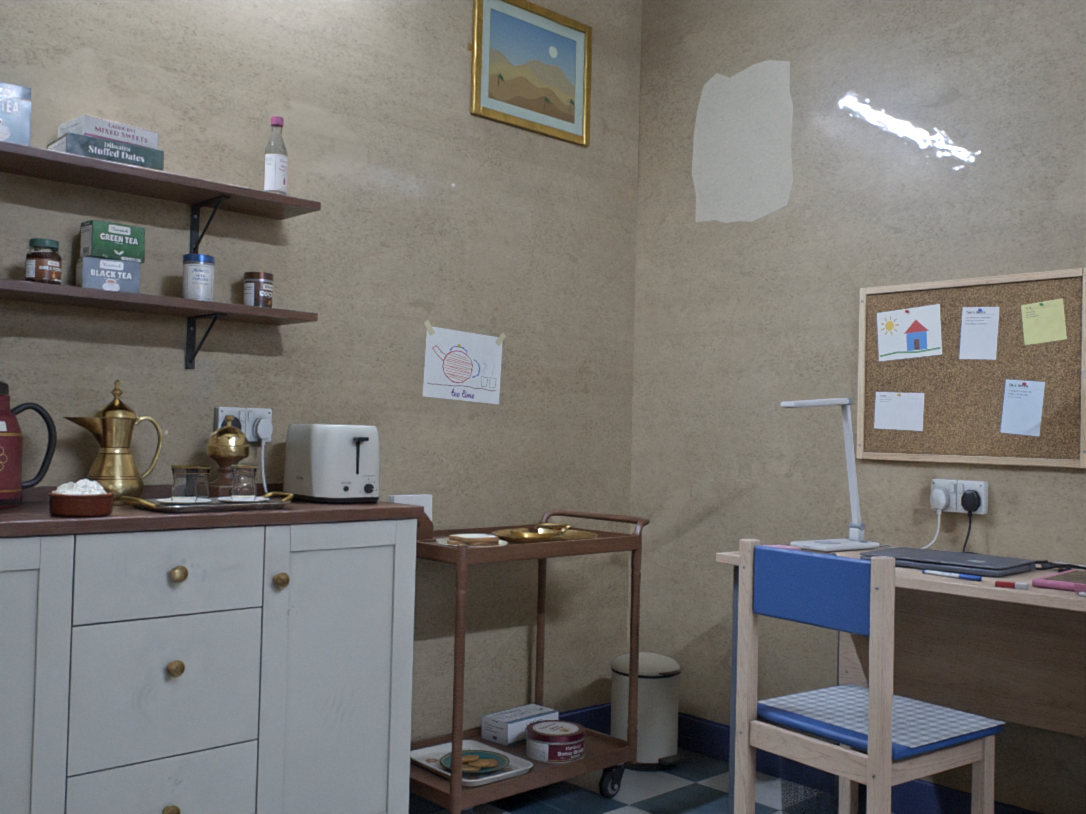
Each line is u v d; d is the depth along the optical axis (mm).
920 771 2100
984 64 2856
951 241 2907
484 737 3137
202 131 2643
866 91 3113
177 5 2598
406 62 3071
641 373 3720
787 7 3325
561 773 2834
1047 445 2690
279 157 2609
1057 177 2706
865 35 3121
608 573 3662
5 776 1919
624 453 3718
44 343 2385
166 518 2103
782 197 3314
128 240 2408
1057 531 2677
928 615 2761
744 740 2294
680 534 3567
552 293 3476
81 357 2441
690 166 3590
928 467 2933
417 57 3098
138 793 2079
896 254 3025
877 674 2026
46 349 2388
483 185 3272
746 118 3425
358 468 2539
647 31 3754
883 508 3028
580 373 3566
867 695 2455
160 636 2109
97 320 2466
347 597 2418
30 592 1948
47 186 2389
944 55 2940
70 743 1990
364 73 2972
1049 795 2669
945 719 2260
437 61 3149
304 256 2841
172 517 2111
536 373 3427
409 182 3079
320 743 2370
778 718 2264
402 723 2514
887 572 2025
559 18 3469
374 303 2996
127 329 2514
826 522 3161
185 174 2612
